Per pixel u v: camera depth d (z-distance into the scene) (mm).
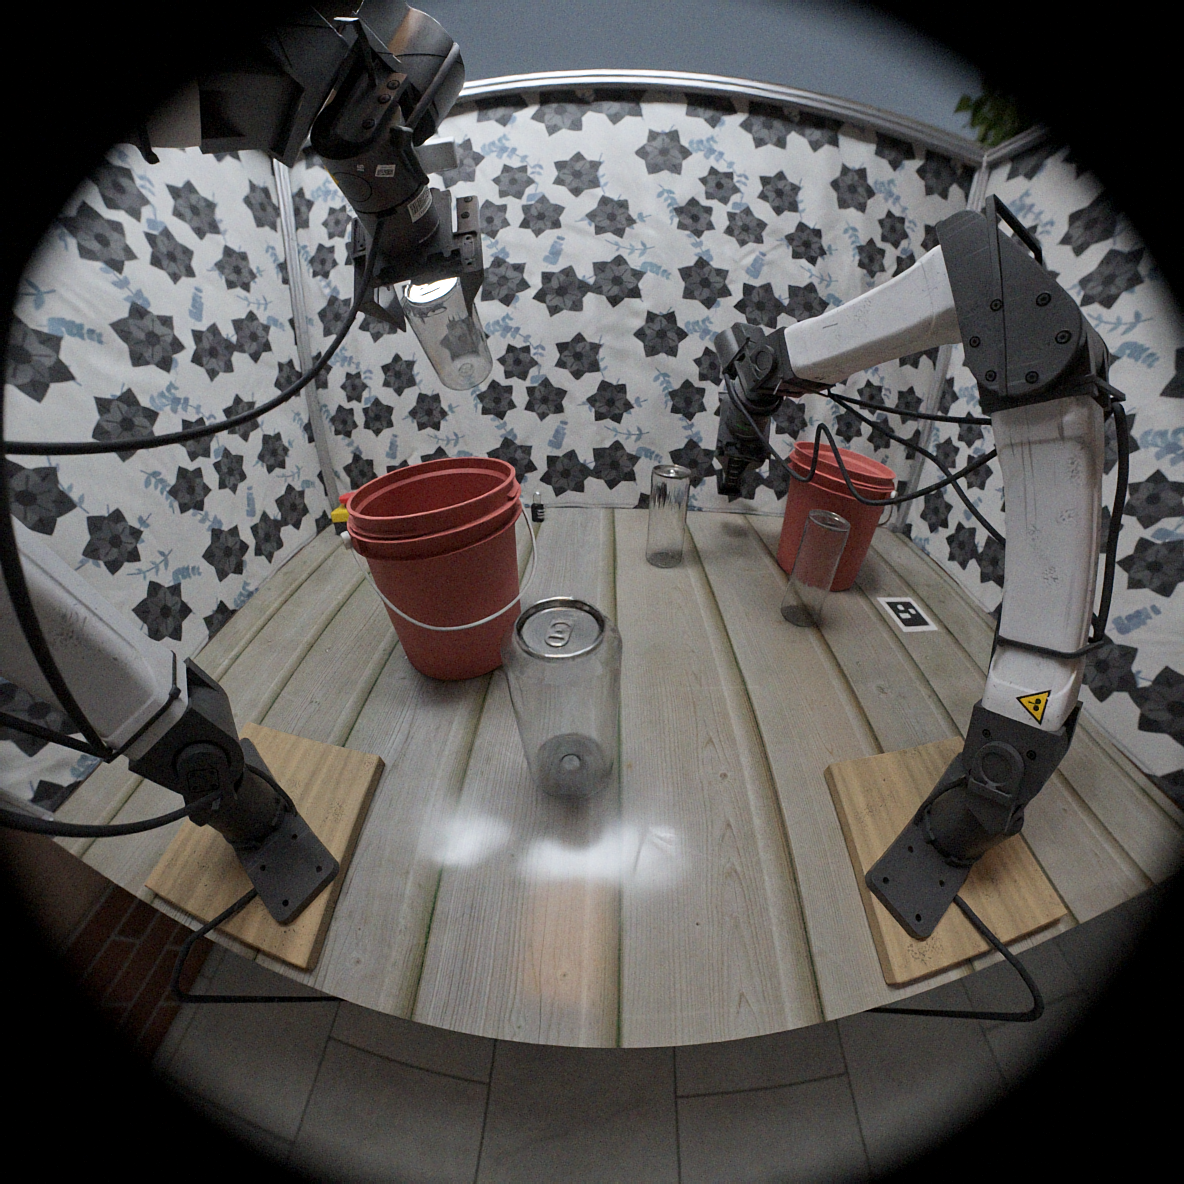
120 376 236
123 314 216
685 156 374
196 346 328
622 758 329
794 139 330
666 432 694
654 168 393
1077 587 111
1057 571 121
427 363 616
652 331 578
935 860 185
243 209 313
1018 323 100
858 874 208
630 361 617
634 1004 158
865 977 147
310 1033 413
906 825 223
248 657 409
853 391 601
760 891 218
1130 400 207
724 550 643
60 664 87
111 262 185
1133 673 221
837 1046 410
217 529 441
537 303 553
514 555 389
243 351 421
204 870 174
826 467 450
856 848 221
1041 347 95
